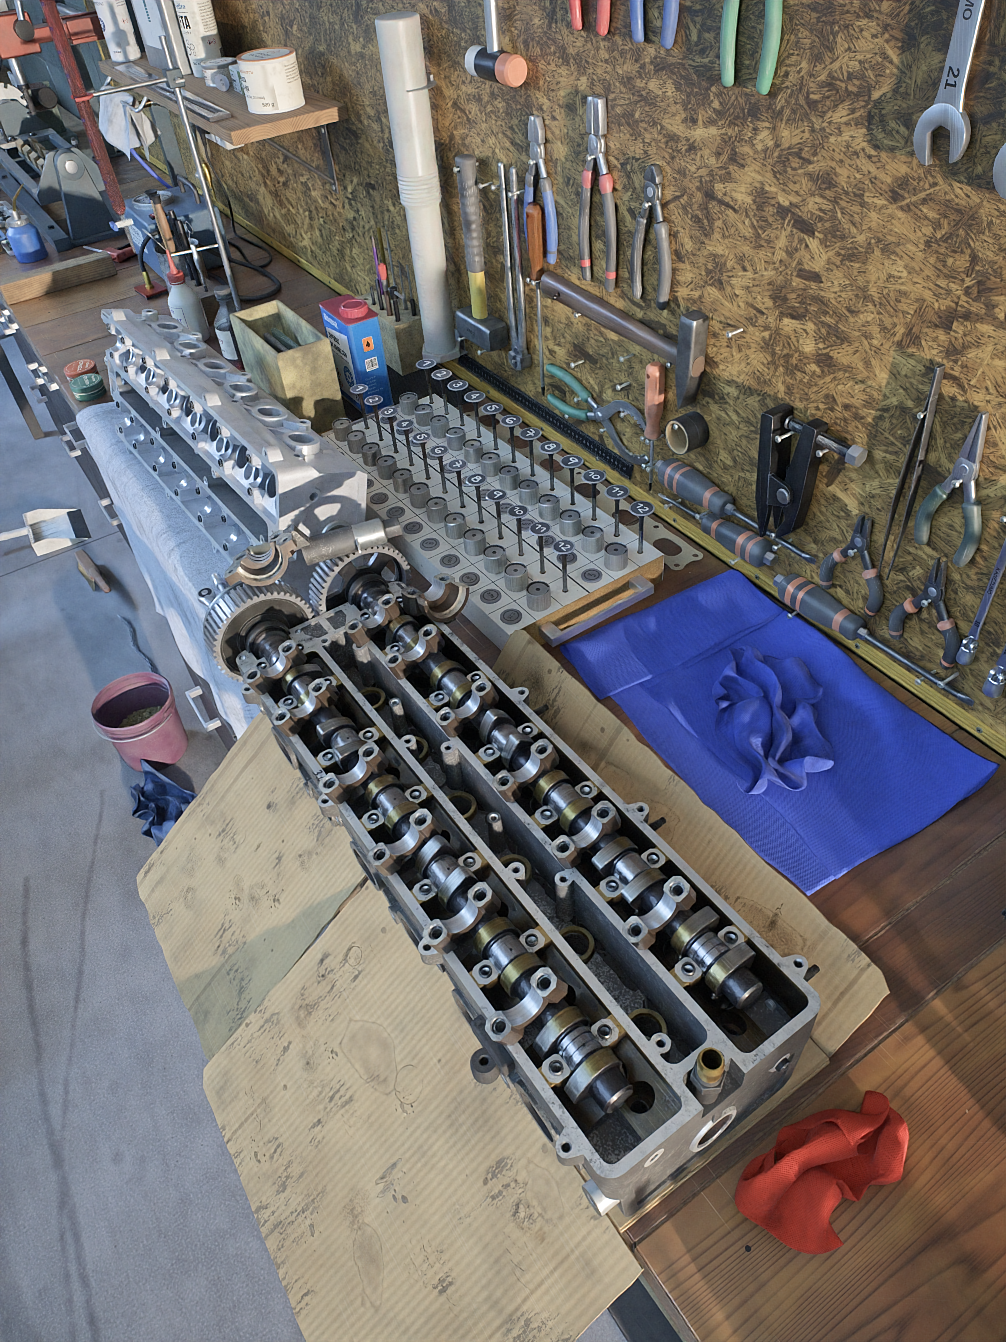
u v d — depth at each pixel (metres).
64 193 2.304
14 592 2.794
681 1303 0.662
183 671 2.484
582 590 1.171
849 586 1.077
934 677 1.001
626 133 1.063
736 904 0.845
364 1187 0.817
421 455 1.433
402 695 0.970
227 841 1.086
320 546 1.000
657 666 1.118
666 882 0.760
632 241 1.117
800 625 1.137
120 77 1.954
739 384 1.086
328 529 1.164
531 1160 0.745
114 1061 1.724
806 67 0.833
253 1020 0.954
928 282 0.824
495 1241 0.738
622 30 1.000
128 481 1.506
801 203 0.901
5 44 2.079
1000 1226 0.681
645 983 0.740
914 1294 0.655
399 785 0.849
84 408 1.700
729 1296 0.662
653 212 1.082
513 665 1.080
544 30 1.104
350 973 0.909
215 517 1.351
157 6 1.806
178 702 2.400
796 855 0.919
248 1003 0.987
